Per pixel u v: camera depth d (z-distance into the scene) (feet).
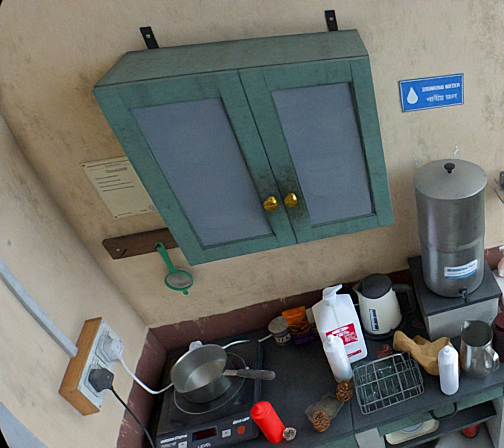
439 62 3.991
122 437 3.793
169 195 3.087
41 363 3.002
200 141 2.958
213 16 3.184
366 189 3.651
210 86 2.748
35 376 2.899
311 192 3.492
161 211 3.139
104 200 3.713
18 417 2.579
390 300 4.909
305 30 3.455
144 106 2.696
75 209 3.674
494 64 4.188
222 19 3.216
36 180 3.375
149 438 3.898
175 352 4.967
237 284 4.761
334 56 2.983
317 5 3.376
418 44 3.826
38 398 2.867
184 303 4.676
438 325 4.909
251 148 3.083
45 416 2.888
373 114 3.236
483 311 5.037
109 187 3.662
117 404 3.847
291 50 3.096
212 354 4.567
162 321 4.722
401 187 4.705
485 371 4.666
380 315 4.907
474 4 3.776
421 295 4.841
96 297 3.906
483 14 3.856
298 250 4.758
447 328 5.003
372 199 3.719
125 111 2.663
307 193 3.486
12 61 2.855
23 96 3.024
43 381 2.973
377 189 3.658
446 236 4.200
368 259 5.186
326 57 2.965
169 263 4.199
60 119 3.222
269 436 4.062
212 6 3.144
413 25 3.713
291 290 5.077
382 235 5.031
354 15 3.509
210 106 2.844
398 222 4.992
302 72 2.887
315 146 3.264
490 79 4.272
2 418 2.509
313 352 4.985
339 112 3.166
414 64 3.924
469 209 4.055
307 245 4.758
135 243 3.996
